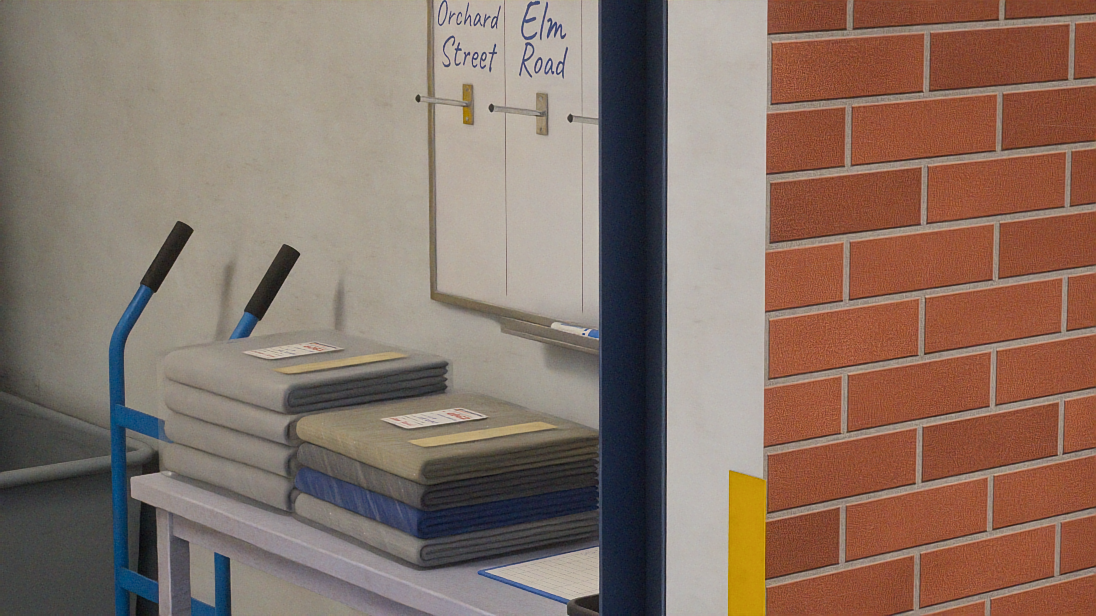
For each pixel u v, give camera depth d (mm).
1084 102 2903
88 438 5096
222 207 4698
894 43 2725
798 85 2655
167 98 4812
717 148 2699
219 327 4751
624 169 2868
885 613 2827
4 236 5401
